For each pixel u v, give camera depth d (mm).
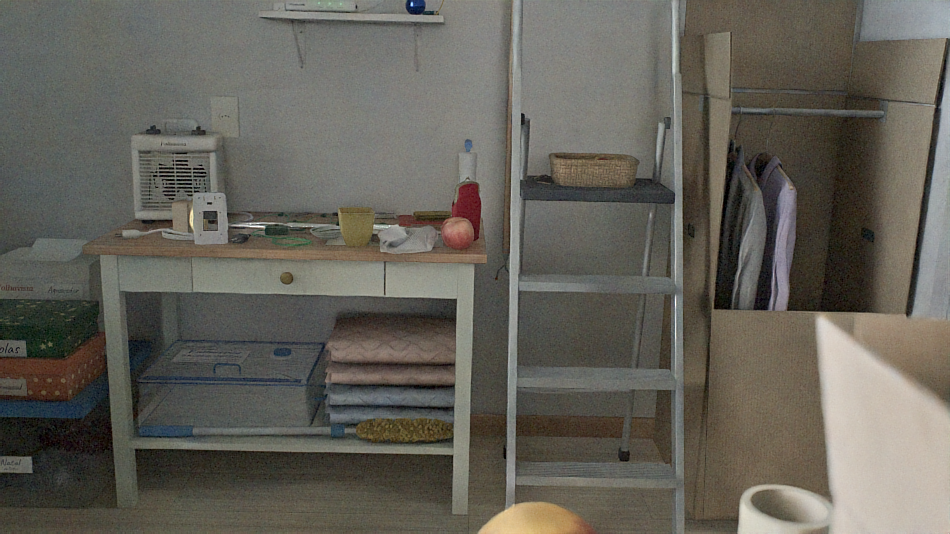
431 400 2450
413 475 2632
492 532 840
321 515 2390
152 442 2361
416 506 2452
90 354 2433
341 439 2408
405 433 2369
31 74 2659
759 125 2694
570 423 2917
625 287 2220
